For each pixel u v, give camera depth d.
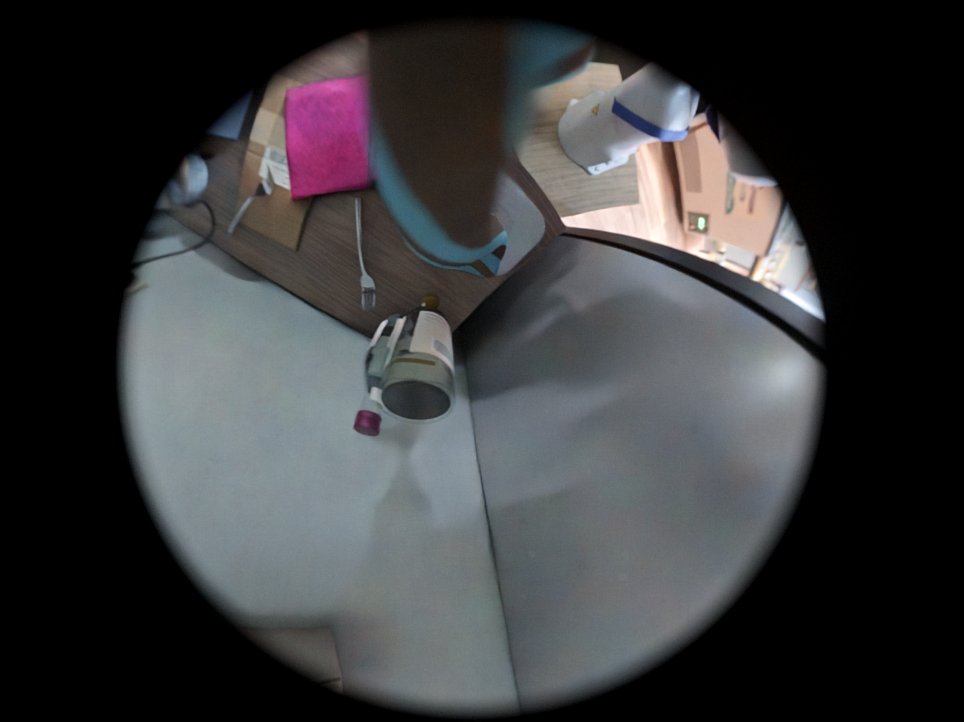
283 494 0.080
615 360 0.205
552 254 0.438
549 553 0.133
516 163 0.127
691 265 0.116
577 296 0.310
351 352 0.263
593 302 0.273
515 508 0.212
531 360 0.341
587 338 0.259
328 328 0.245
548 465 0.217
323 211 0.129
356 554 0.090
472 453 0.333
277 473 0.087
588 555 0.101
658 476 0.099
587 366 0.241
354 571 0.074
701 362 0.098
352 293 0.237
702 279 0.105
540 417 0.269
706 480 0.053
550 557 0.129
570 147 0.143
